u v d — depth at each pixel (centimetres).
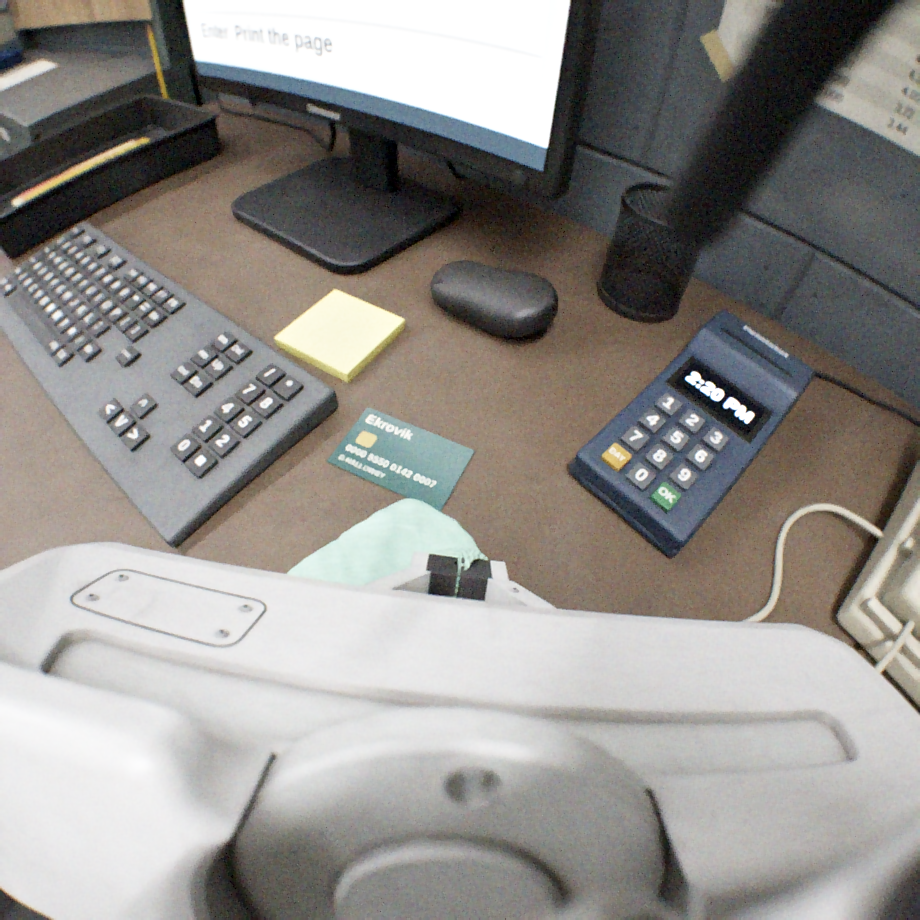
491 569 15.6
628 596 29.0
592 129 51.6
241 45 44.4
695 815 5.7
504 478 33.7
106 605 8.8
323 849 5.6
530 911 5.5
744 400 33.1
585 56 27.5
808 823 5.4
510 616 10.9
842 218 40.1
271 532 30.6
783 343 44.1
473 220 53.5
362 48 36.4
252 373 35.8
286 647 8.7
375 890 5.4
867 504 33.5
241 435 32.5
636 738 7.7
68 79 87.3
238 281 45.6
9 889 5.3
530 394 38.3
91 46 111.3
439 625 10.2
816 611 28.4
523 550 30.6
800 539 31.6
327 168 57.8
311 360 38.8
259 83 46.7
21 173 59.3
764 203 44.6
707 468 30.8
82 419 33.7
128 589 9.5
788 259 46.4
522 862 5.4
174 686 7.4
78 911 5.2
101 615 8.5
